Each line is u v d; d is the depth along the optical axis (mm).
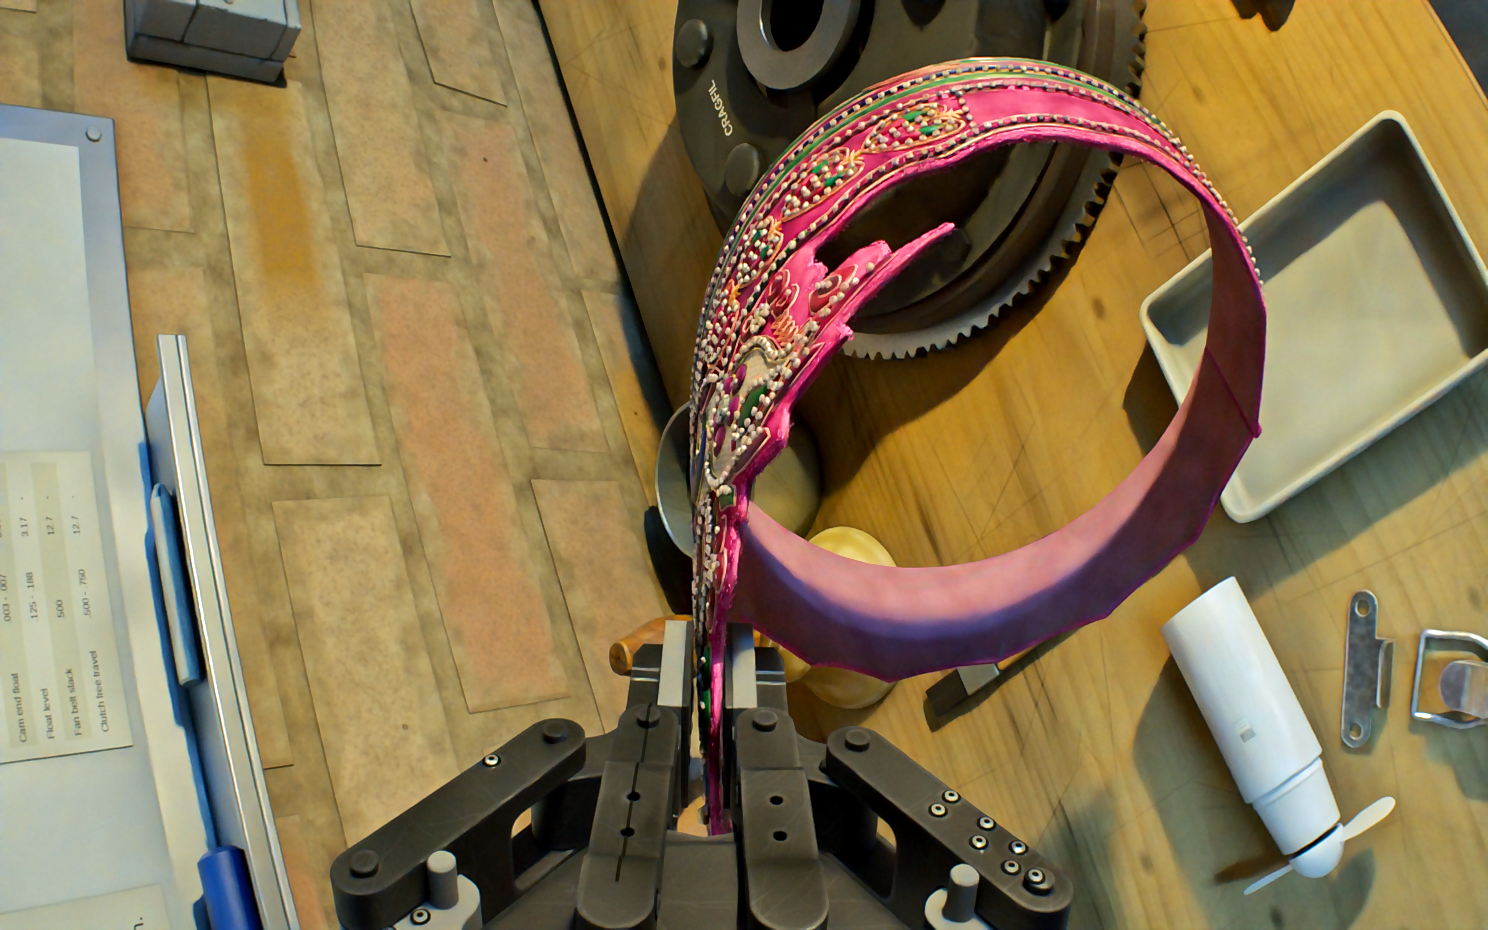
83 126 438
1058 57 441
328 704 429
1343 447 391
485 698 485
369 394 514
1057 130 257
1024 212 458
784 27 549
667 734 209
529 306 618
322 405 489
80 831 325
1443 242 363
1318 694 401
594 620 550
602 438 613
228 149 510
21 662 332
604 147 691
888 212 459
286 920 319
